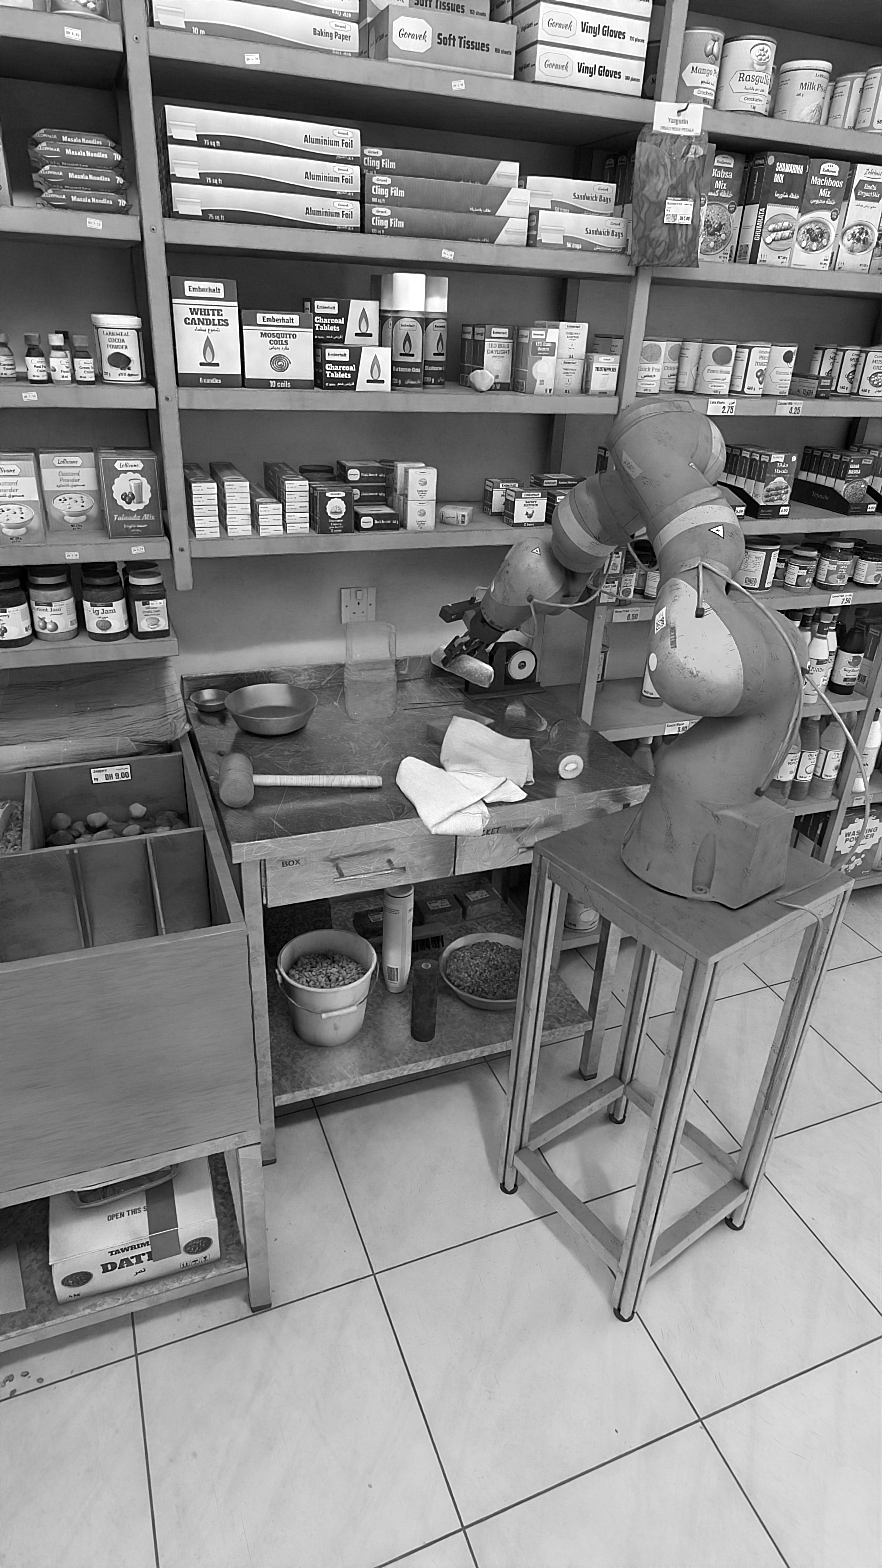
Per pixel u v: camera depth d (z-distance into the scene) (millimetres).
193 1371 1603
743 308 2194
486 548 2242
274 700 2079
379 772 1839
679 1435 1545
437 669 2322
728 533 1380
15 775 1701
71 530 1698
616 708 2359
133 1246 1536
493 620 1873
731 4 1798
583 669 2141
